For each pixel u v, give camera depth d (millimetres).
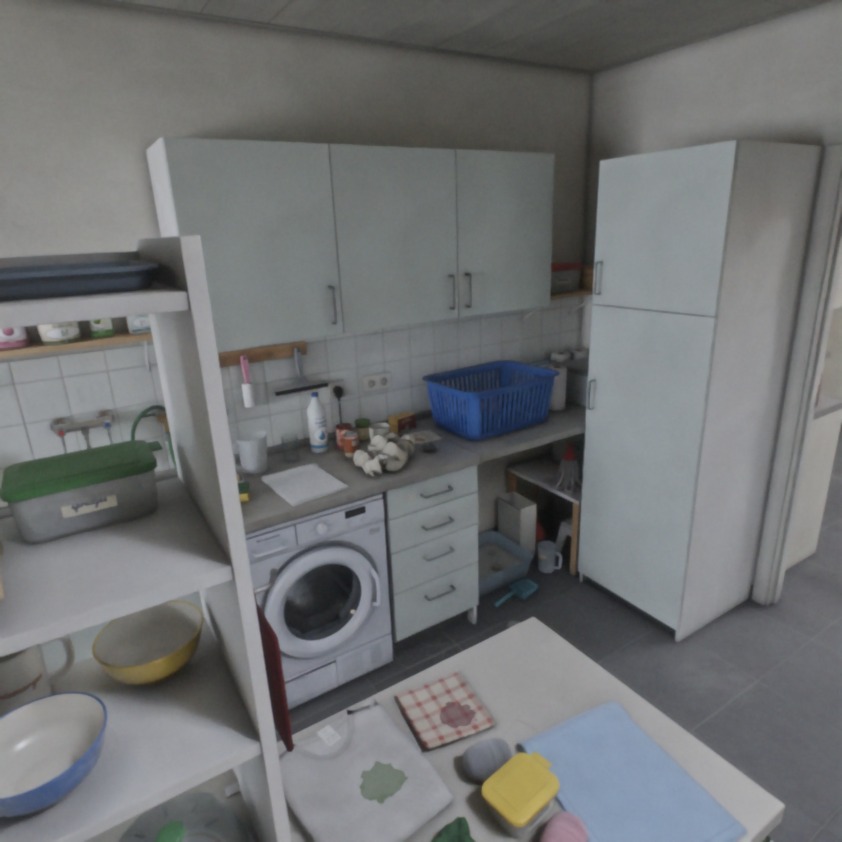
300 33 2286
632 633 2723
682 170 2167
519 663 1315
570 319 3470
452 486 2505
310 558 2181
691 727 2207
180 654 799
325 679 2406
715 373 2269
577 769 1048
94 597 595
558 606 2937
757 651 2579
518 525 3295
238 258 2037
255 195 2015
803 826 1834
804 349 2485
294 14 2111
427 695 1225
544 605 2949
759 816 959
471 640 2720
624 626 2772
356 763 1072
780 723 2209
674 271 2277
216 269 2007
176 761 701
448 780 1043
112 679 837
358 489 2238
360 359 2778
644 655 2582
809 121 2313
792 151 2178
